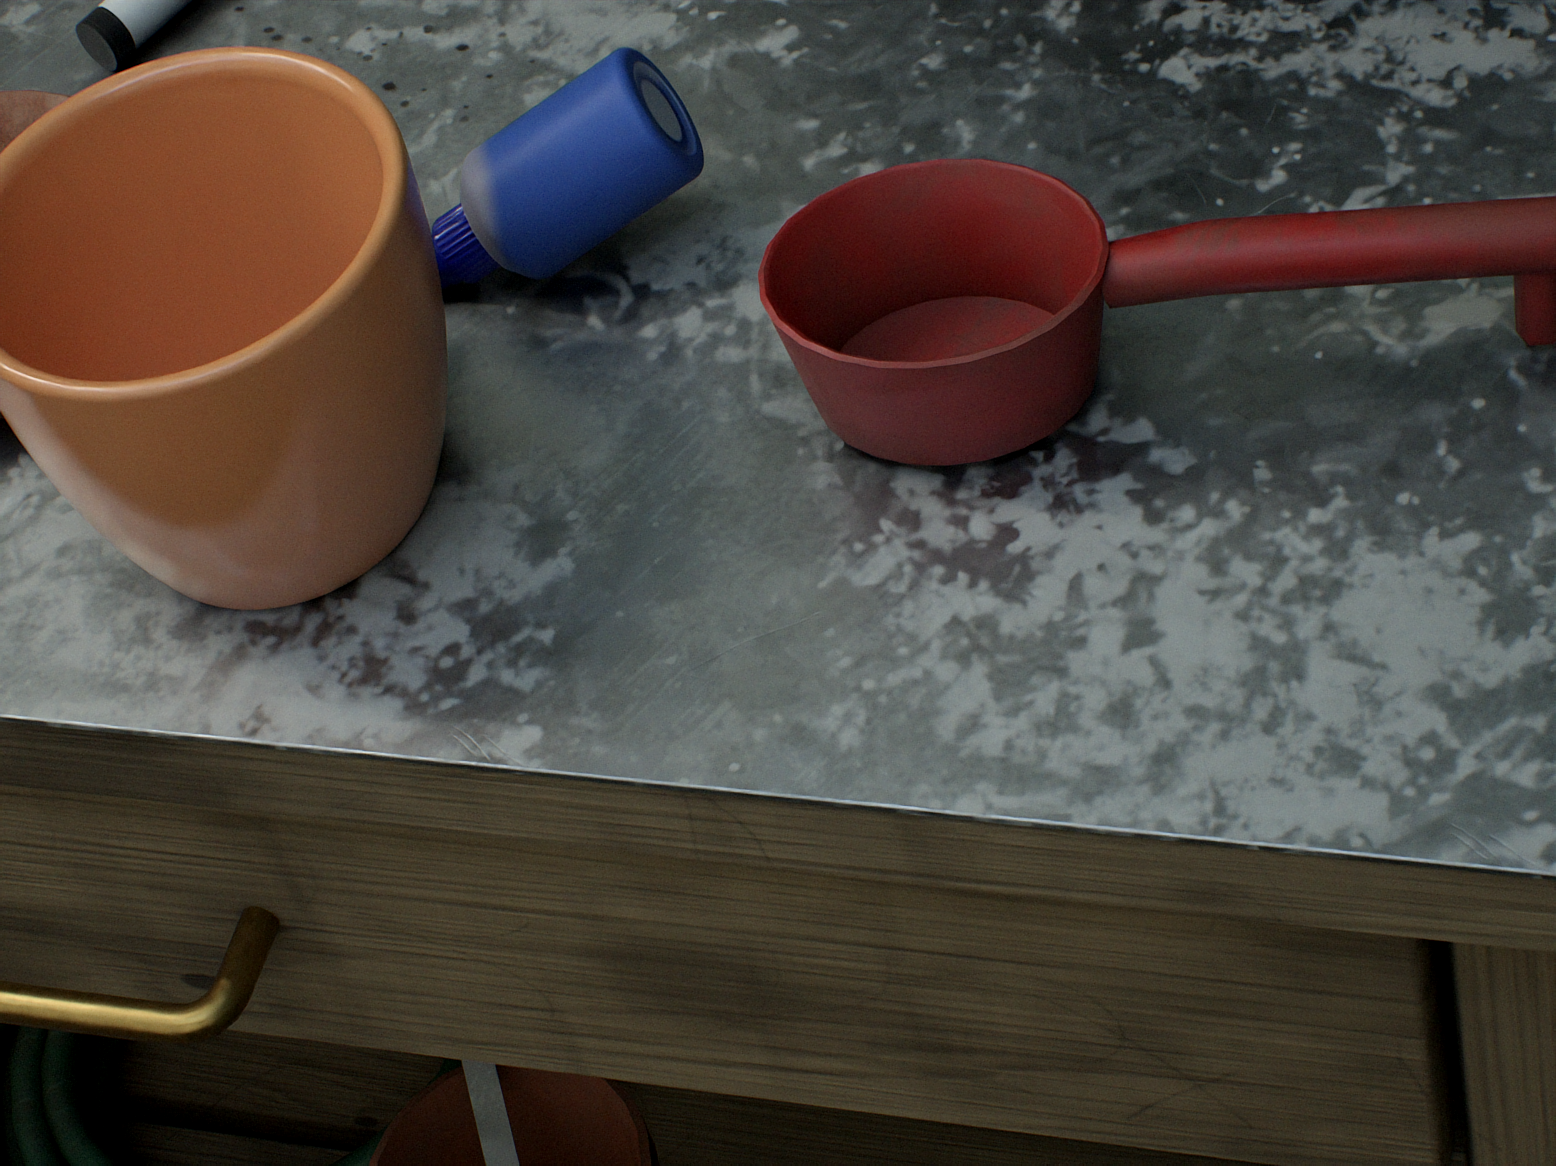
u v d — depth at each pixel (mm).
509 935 990
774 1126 1595
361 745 920
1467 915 847
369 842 974
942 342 964
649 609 930
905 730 888
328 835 976
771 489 948
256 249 984
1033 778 871
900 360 963
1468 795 843
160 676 948
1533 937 846
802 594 923
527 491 965
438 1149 1393
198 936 1035
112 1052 1679
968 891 916
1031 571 912
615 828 915
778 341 982
